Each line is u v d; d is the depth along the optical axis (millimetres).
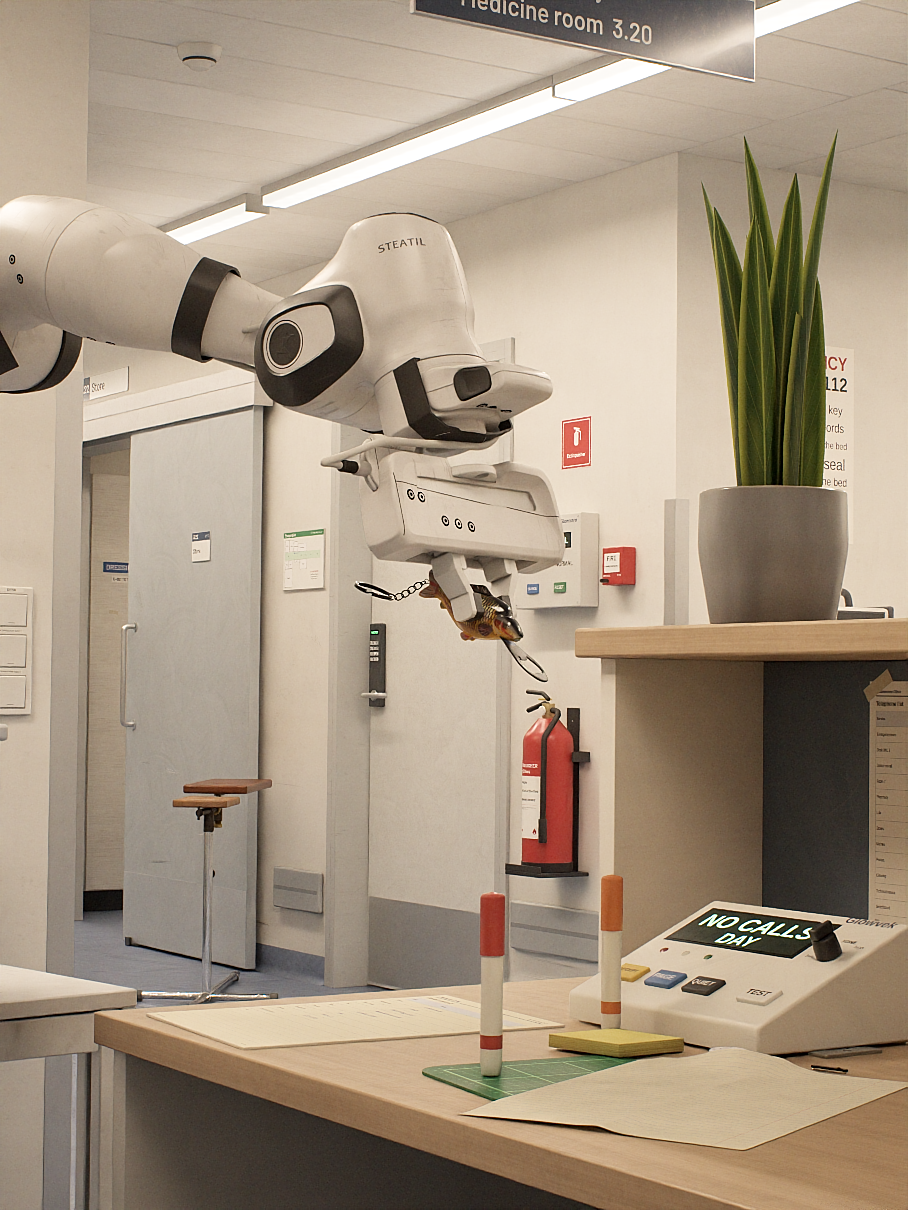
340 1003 2032
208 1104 2008
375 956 7964
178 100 5963
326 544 8104
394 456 1613
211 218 7263
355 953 7992
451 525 1637
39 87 3991
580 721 6783
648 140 6338
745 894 2351
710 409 6511
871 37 5322
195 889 8719
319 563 8125
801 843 2315
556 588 6780
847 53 5456
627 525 6617
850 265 6824
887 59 5504
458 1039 1841
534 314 7050
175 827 8883
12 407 3948
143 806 9134
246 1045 1782
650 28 4376
